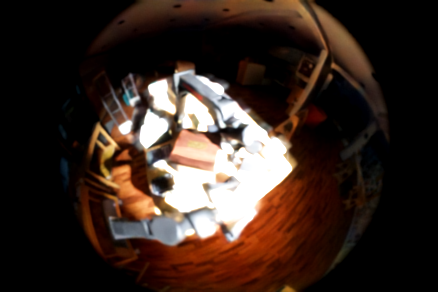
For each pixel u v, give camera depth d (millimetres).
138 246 418
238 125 260
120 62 2361
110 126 1509
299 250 541
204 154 363
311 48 1455
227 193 465
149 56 5122
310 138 2072
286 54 3384
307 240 629
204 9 782
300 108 2080
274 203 1112
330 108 5647
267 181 520
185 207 393
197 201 422
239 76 2998
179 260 497
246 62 2396
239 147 346
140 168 1155
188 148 369
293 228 842
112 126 1520
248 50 5328
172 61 3345
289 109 2405
